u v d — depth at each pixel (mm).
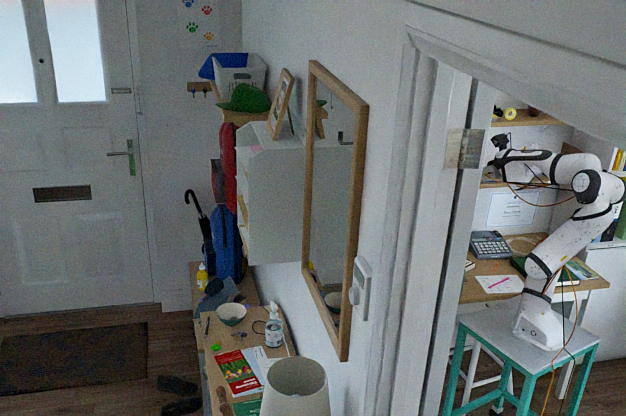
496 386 3175
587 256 2944
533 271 2166
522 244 3085
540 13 664
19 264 3442
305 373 1620
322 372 1569
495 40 730
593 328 3188
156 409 2939
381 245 1183
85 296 3628
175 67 3050
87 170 3286
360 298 1314
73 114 3137
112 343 3375
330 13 1472
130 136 3256
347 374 1550
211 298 2867
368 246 1310
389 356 1266
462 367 3304
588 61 574
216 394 1925
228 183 2492
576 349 2288
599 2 575
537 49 650
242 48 3084
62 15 2925
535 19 674
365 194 1305
